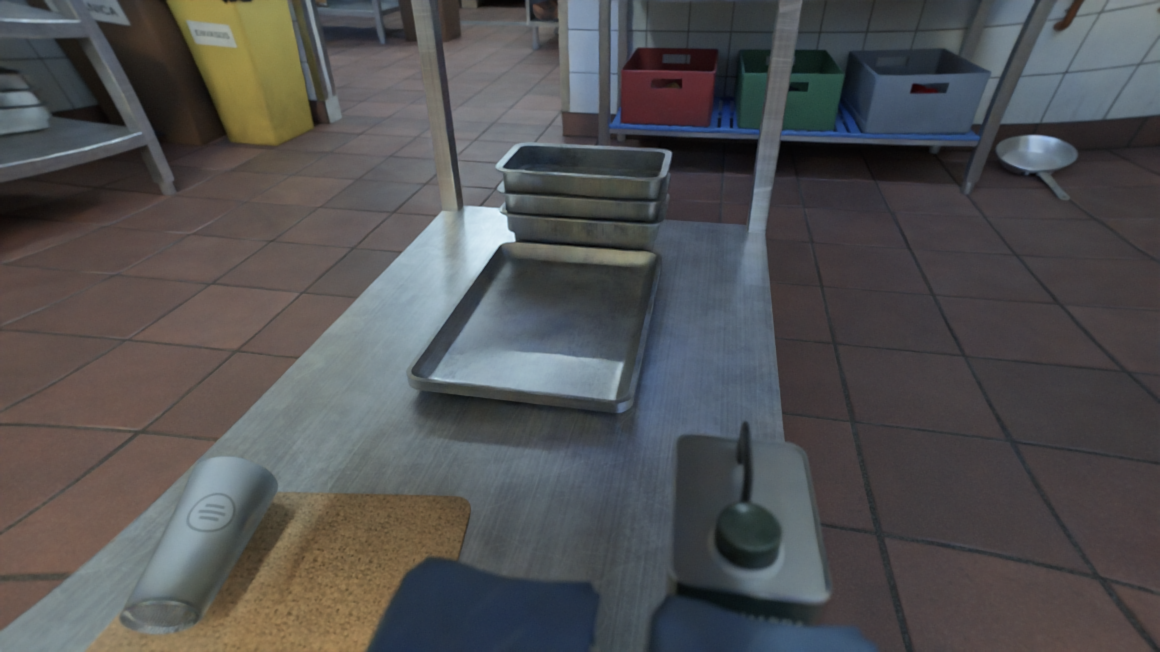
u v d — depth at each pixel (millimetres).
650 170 1298
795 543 405
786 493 439
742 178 2220
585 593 331
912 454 1100
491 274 1198
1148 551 963
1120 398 1228
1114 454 1112
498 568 687
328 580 675
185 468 1096
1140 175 2121
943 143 1999
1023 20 2184
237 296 1578
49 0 2362
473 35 4770
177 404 1237
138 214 2000
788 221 1913
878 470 1070
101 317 1503
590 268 1228
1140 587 920
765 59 2339
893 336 1398
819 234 1835
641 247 1238
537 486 782
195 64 2516
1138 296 1524
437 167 1449
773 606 378
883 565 920
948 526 976
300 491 782
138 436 1167
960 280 1600
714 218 1940
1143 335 1396
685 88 2067
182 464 1105
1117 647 850
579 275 1205
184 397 1259
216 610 653
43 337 1438
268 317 1495
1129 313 1466
